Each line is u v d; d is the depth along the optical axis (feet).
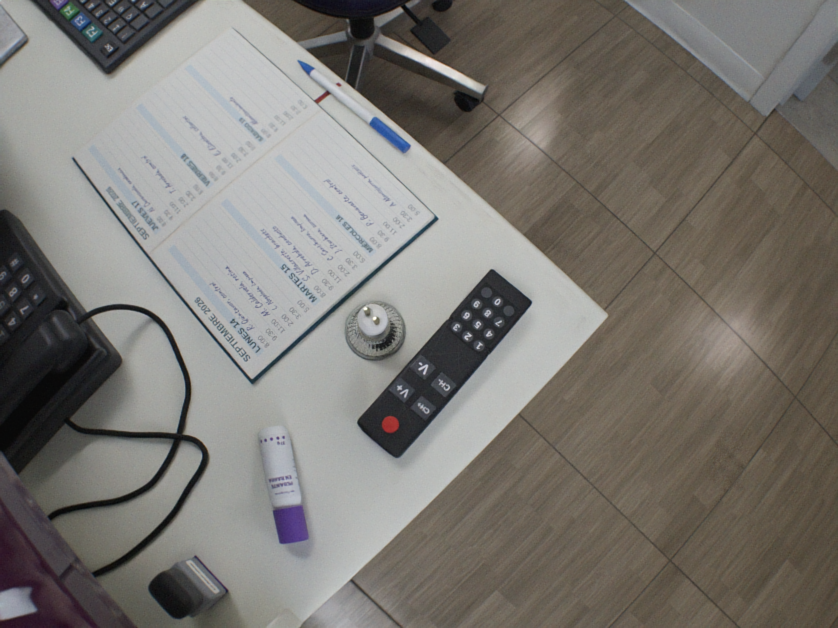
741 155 4.726
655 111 4.808
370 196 1.918
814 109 4.850
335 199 1.916
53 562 0.729
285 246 1.884
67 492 1.747
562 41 4.959
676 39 4.976
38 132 2.029
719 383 4.309
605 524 4.101
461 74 4.495
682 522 4.090
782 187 4.664
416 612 3.982
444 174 1.966
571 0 5.067
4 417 1.574
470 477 4.187
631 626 3.930
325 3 3.307
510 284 1.821
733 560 4.015
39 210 1.957
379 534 1.726
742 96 4.855
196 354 1.843
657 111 4.809
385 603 3.997
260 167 1.944
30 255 1.783
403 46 4.488
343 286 1.855
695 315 4.424
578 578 4.020
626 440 4.229
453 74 4.487
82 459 1.770
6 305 1.737
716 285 4.475
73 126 2.030
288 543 1.648
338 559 1.710
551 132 4.756
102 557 1.703
